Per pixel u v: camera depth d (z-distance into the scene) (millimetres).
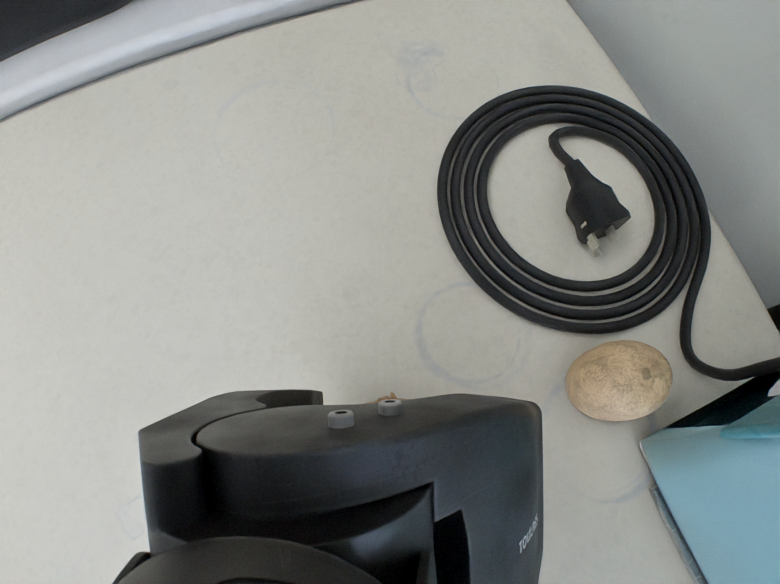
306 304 253
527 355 250
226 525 80
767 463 169
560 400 243
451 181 275
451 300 257
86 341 241
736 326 260
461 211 268
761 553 171
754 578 175
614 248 272
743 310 264
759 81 254
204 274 256
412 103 296
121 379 236
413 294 257
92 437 226
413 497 92
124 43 306
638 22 327
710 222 281
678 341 256
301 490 84
